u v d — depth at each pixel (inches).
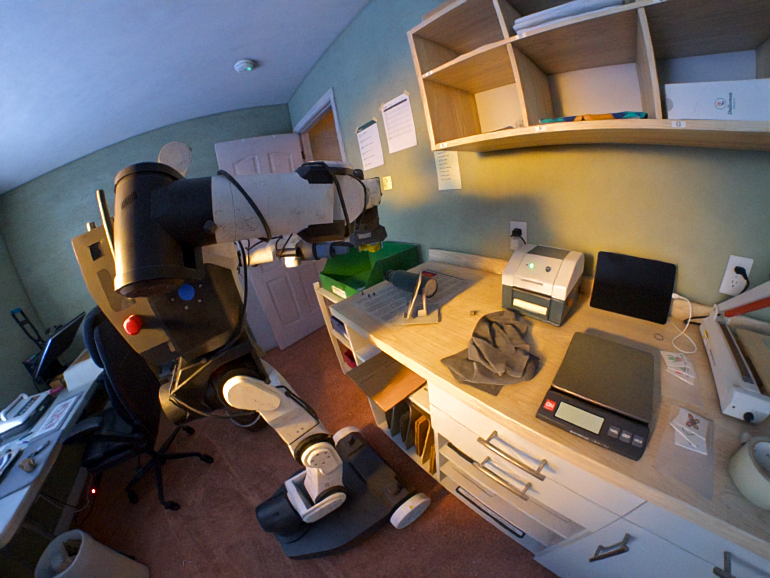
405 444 41.82
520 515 21.15
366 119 48.25
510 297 25.51
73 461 26.64
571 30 9.30
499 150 29.43
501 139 19.91
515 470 16.37
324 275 57.03
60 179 32.55
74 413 22.57
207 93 47.73
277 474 42.14
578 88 16.78
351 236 30.61
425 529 28.80
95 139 34.19
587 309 22.70
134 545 18.07
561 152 22.65
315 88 58.61
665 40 5.84
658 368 12.04
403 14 27.48
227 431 53.98
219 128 65.28
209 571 18.94
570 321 21.82
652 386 9.97
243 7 22.64
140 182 6.81
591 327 19.87
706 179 9.68
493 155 30.53
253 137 67.89
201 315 14.22
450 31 18.70
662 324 14.78
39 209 29.29
